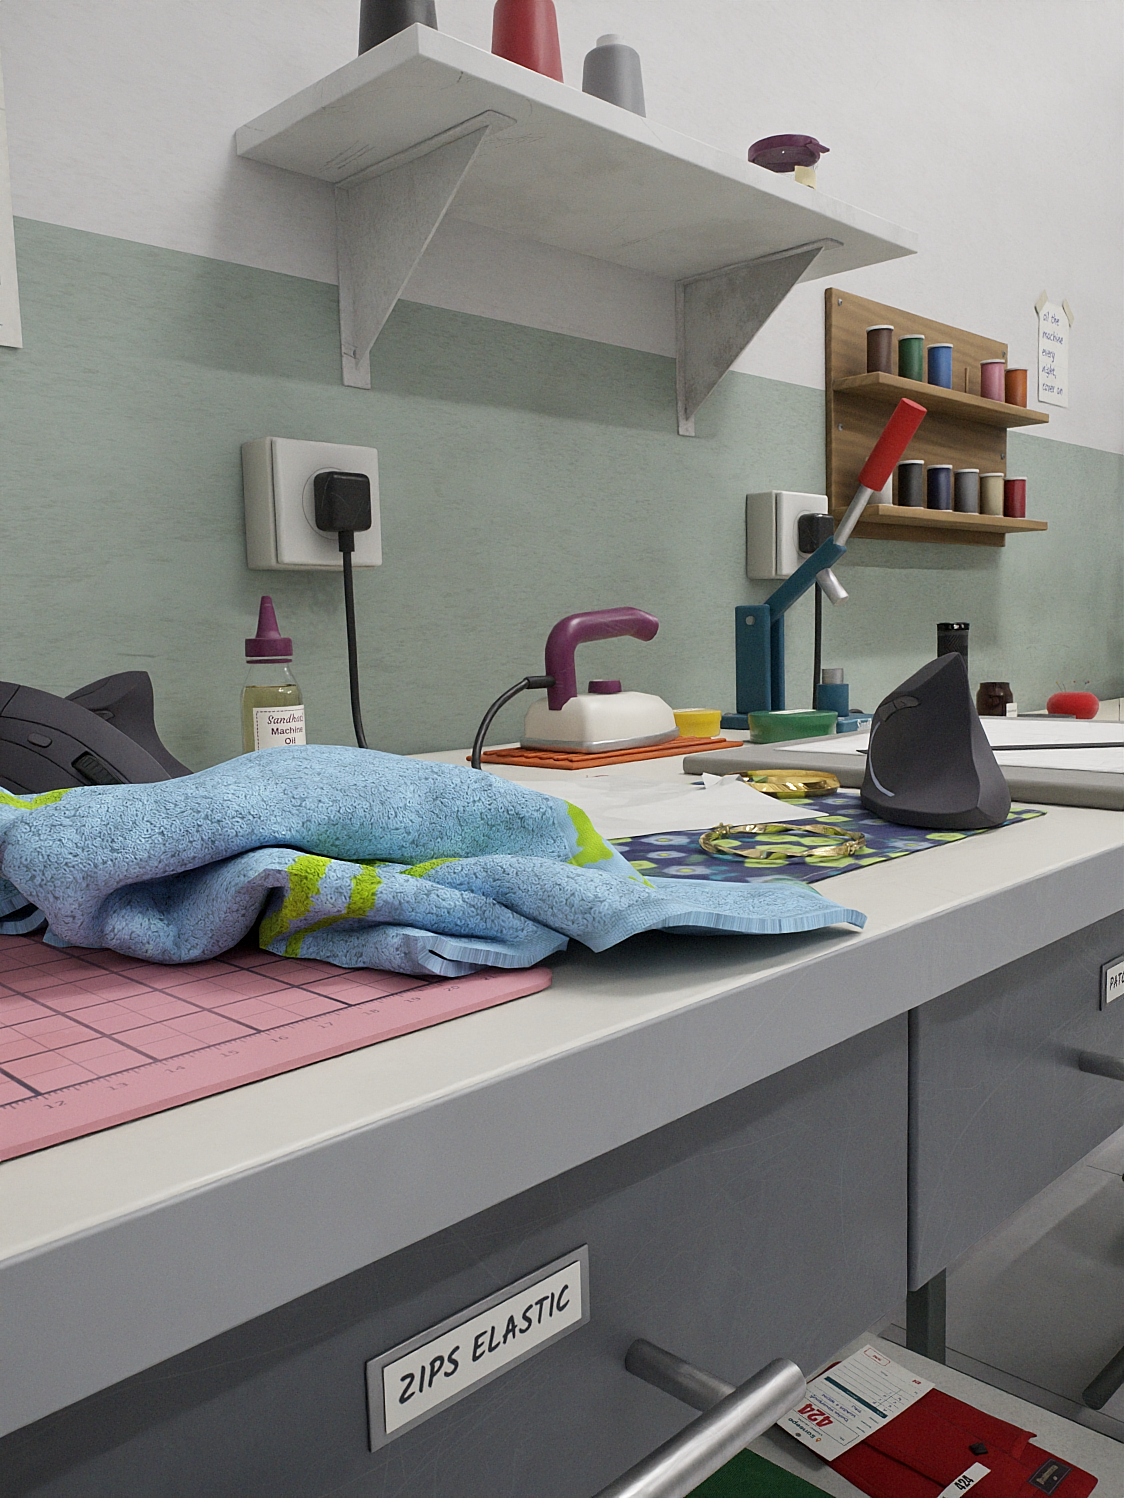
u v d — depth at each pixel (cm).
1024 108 165.6
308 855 32.6
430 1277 28.8
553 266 105.1
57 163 75.0
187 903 34.2
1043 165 170.6
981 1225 49.7
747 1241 38.0
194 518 82.7
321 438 89.5
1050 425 176.7
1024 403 158.2
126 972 33.6
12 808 37.8
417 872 34.9
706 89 118.3
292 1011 29.7
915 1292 137.2
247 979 32.6
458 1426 29.7
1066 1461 101.1
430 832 36.1
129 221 78.4
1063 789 60.3
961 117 153.6
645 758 86.1
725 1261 37.2
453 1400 29.4
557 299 105.7
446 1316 29.2
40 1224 19.8
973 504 149.9
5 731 46.6
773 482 129.4
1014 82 163.2
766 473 128.5
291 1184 22.4
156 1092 24.6
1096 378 187.4
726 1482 99.3
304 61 86.8
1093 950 56.5
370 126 79.2
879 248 108.0
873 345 134.1
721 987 31.9
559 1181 31.8
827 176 133.5
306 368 88.3
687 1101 30.7
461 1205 25.5
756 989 32.6
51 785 45.8
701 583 121.8
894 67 141.9
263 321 85.6
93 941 33.4
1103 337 188.4
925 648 154.4
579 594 109.5
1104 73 183.4
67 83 75.2
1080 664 188.9
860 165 138.0
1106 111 184.7
